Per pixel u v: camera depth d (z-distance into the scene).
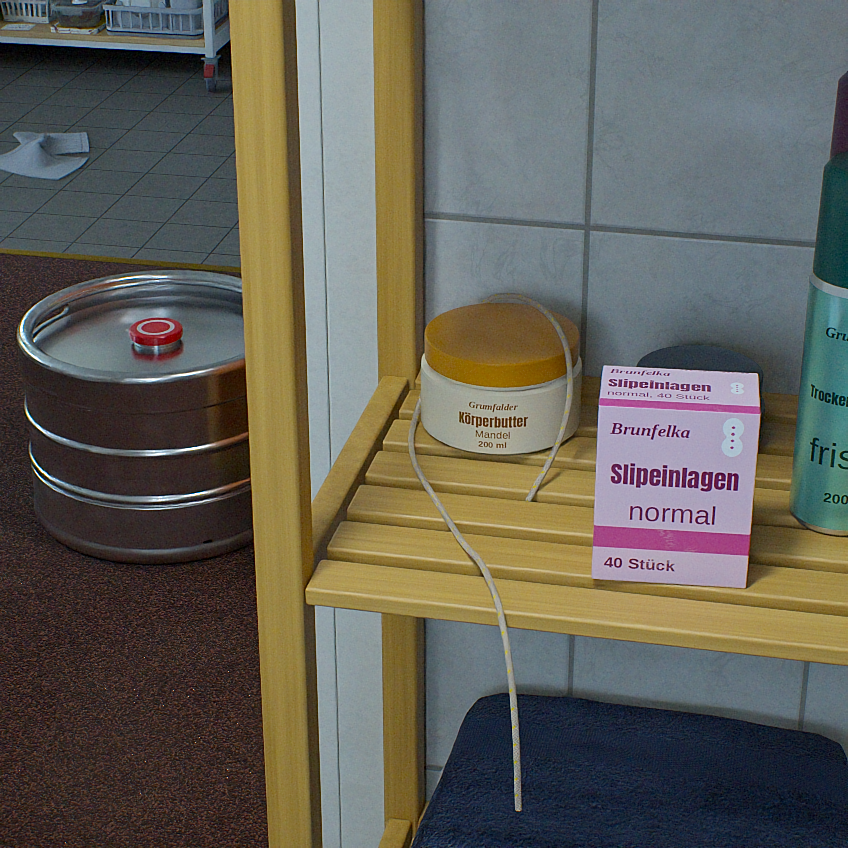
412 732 1.273
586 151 1.107
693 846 1.100
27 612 3.005
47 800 2.581
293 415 0.896
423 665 1.272
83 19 5.638
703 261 1.120
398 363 1.157
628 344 1.153
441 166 1.130
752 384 0.923
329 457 1.219
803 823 1.118
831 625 0.908
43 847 2.493
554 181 1.119
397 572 0.952
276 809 1.000
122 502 3.069
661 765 1.170
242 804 2.573
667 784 1.152
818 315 0.940
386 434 1.112
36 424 3.120
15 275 4.258
